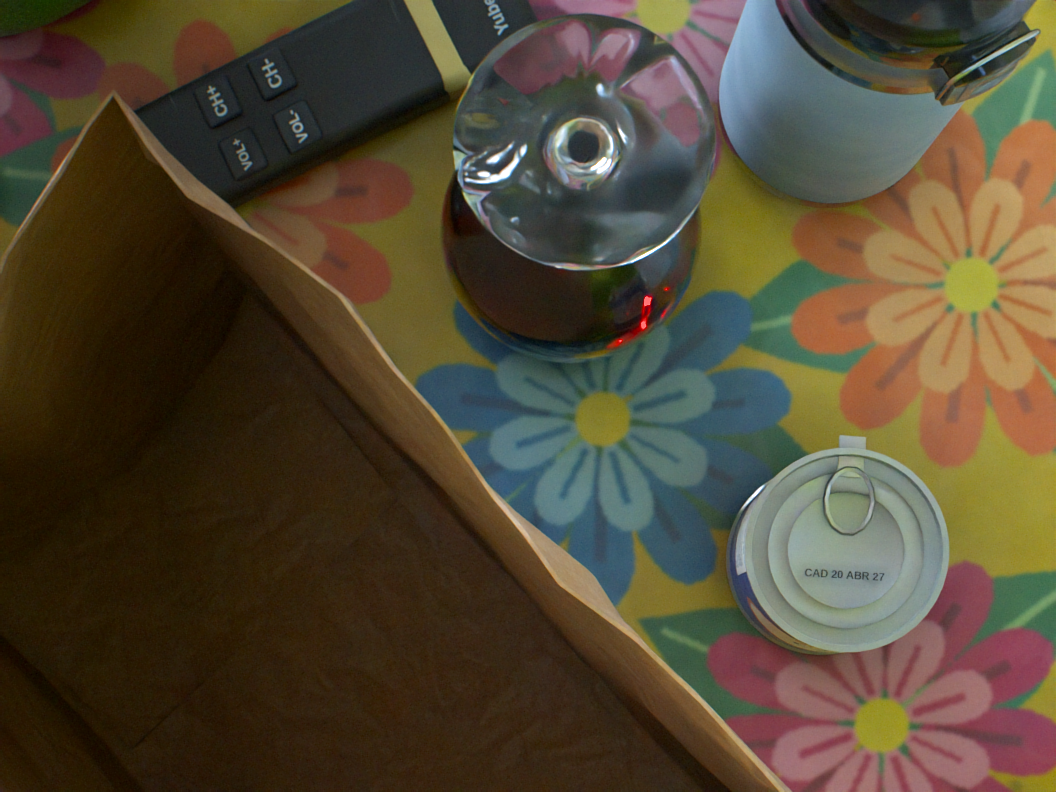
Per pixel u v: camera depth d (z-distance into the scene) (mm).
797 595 919
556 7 996
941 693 999
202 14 974
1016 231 1017
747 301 999
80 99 964
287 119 951
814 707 991
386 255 978
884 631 923
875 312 1006
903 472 924
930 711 998
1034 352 1015
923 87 803
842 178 940
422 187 982
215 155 949
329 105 957
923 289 1010
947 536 925
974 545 1005
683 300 995
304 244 974
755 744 986
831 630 920
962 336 1011
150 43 970
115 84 966
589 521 983
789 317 1001
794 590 919
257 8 977
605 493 985
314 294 666
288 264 640
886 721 995
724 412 994
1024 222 1018
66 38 964
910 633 999
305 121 952
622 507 985
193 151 948
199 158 948
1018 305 1015
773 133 914
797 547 920
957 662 1001
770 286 1001
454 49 966
